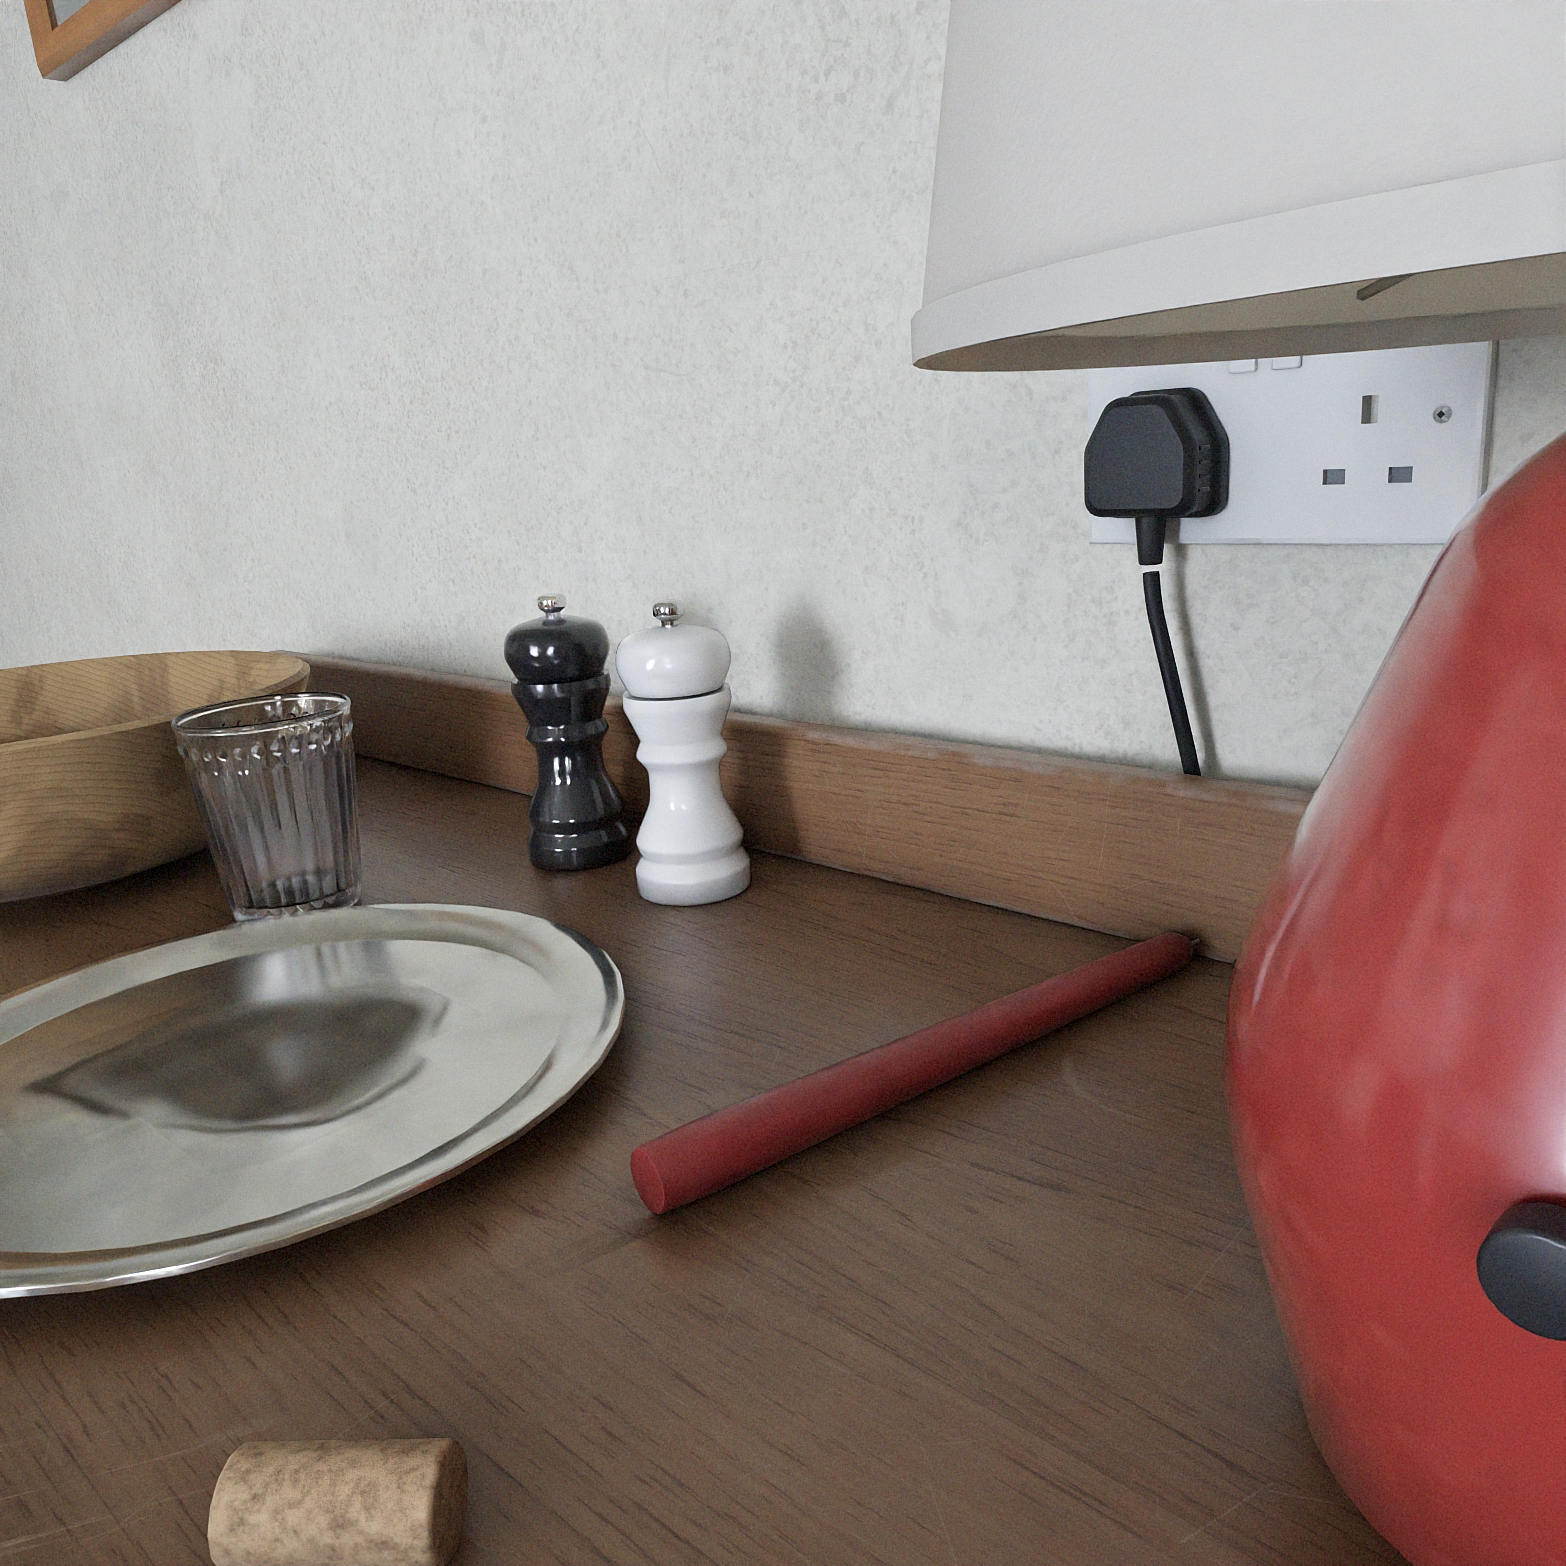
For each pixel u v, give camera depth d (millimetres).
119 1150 400
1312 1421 250
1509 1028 183
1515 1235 170
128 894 668
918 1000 477
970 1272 323
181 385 1095
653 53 632
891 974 502
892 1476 262
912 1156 376
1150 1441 266
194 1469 278
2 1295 322
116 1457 283
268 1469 248
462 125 748
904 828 585
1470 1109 186
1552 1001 180
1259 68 122
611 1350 305
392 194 814
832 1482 262
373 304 859
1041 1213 345
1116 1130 382
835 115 566
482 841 715
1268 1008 227
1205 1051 424
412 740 883
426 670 873
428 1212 366
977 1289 316
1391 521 438
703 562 695
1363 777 218
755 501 657
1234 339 313
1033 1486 257
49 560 1441
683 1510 258
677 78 625
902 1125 393
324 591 1006
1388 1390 211
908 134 543
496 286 763
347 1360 308
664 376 681
